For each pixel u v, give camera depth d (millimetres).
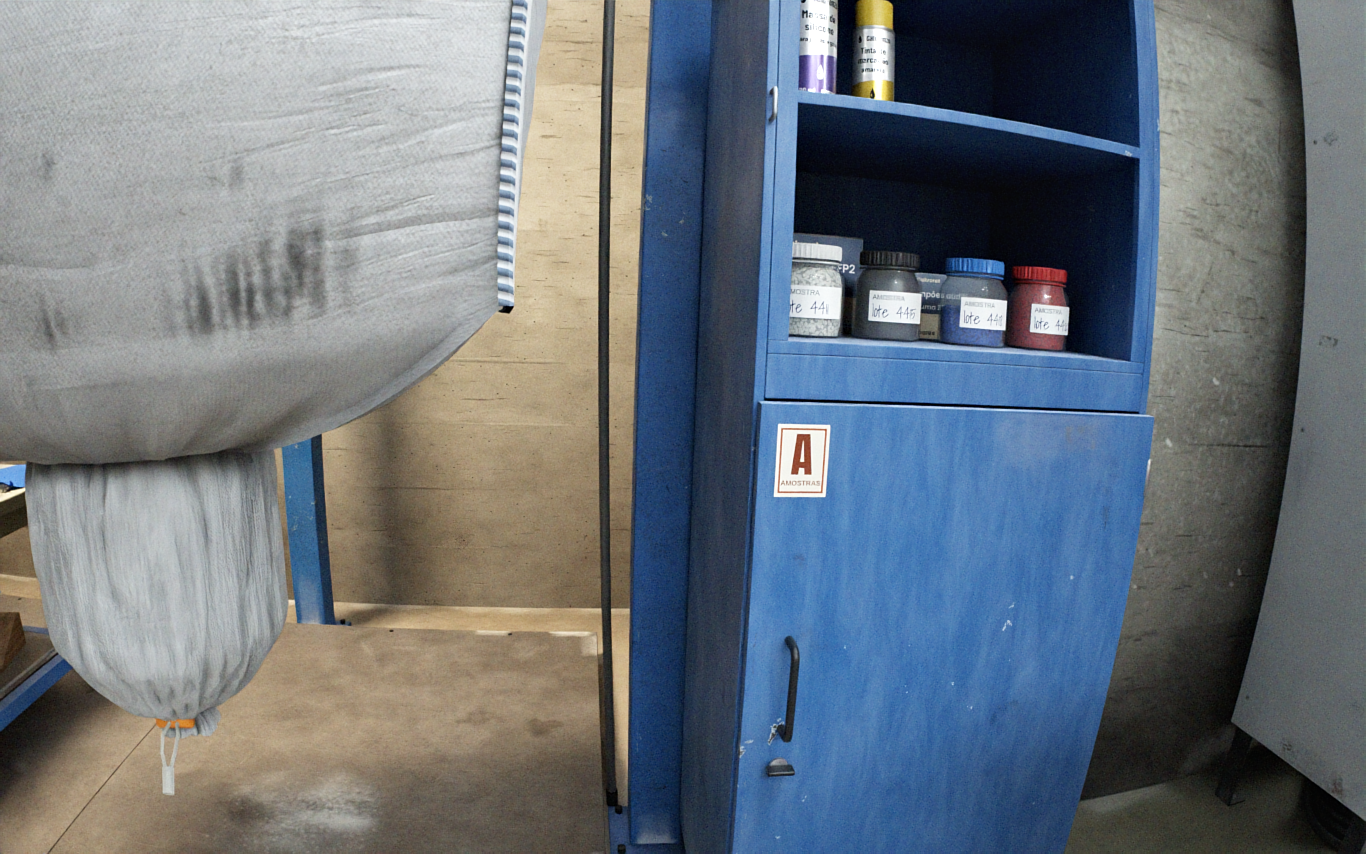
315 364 640
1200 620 1563
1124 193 899
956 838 945
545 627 2548
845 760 896
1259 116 1365
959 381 850
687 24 1207
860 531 843
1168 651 1564
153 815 1231
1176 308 1413
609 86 1165
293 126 515
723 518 995
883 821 922
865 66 880
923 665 885
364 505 2564
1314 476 1341
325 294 595
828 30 830
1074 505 874
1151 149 831
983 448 845
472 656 2126
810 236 1045
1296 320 1463
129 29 426
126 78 440
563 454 2621
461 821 1404
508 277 603
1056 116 1042
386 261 598
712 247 1119
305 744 1593
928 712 899
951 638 884
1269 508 1539
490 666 2075
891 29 873
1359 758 1120
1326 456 1307
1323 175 1259
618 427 2628
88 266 500
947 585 870
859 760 899
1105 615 910
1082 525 881
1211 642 1582
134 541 779
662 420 1324
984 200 1261
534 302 2519
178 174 492
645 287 1280
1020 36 1118
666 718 1426
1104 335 961
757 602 843
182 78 460
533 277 2504
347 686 1882
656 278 1280
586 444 2625
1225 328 1438
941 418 832
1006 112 1189
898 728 897
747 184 865
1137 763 1616
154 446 692
